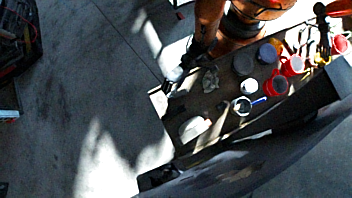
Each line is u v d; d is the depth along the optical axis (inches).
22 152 64.29
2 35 34.15
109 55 65.91
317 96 7.05
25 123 65.44
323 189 4.40
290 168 5.13
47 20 69.56
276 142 10.79
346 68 5.64
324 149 4.98
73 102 65.02
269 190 5.01
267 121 15.09
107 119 63.90
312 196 4.41
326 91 6.21
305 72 29.03
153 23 66.28
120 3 67.80
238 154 16.38
